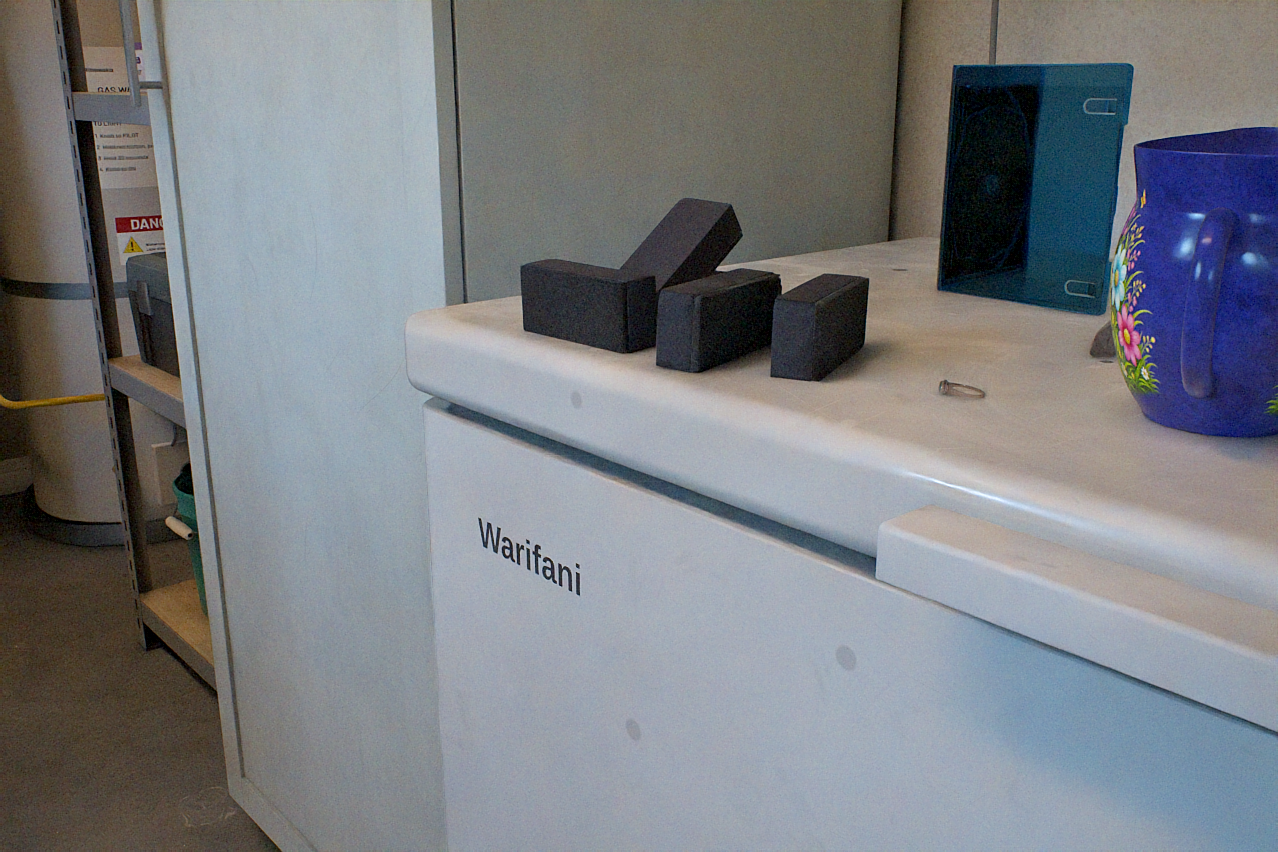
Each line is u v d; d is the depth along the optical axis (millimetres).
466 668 813
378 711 1173
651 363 636
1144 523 417
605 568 667
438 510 800
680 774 650
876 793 540
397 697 1134
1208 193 471
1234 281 468
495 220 931
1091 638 398
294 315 1145
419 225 925
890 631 515
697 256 720
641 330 662
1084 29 1082
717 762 624
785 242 1165
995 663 476
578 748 724
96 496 2595
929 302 807
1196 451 485
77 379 2519
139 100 1257
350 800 1272
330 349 1099
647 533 632
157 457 2579
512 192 936
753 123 1099
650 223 1040
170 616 2031
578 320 677
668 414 594
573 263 703
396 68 918
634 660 662
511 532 735
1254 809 405
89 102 1787
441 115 881
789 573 555
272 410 1230
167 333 1851
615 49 973
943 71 1201
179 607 2065
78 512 2614
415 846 1168
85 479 2585
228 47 1142
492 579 763
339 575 1181
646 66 999
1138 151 501
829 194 1193
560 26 932
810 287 625
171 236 1338
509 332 714
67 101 1857
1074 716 453
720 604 597
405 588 1077
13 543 2612
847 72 1172
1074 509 435
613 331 658
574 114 960
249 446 1297
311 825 1375
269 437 1249
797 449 531
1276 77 968
